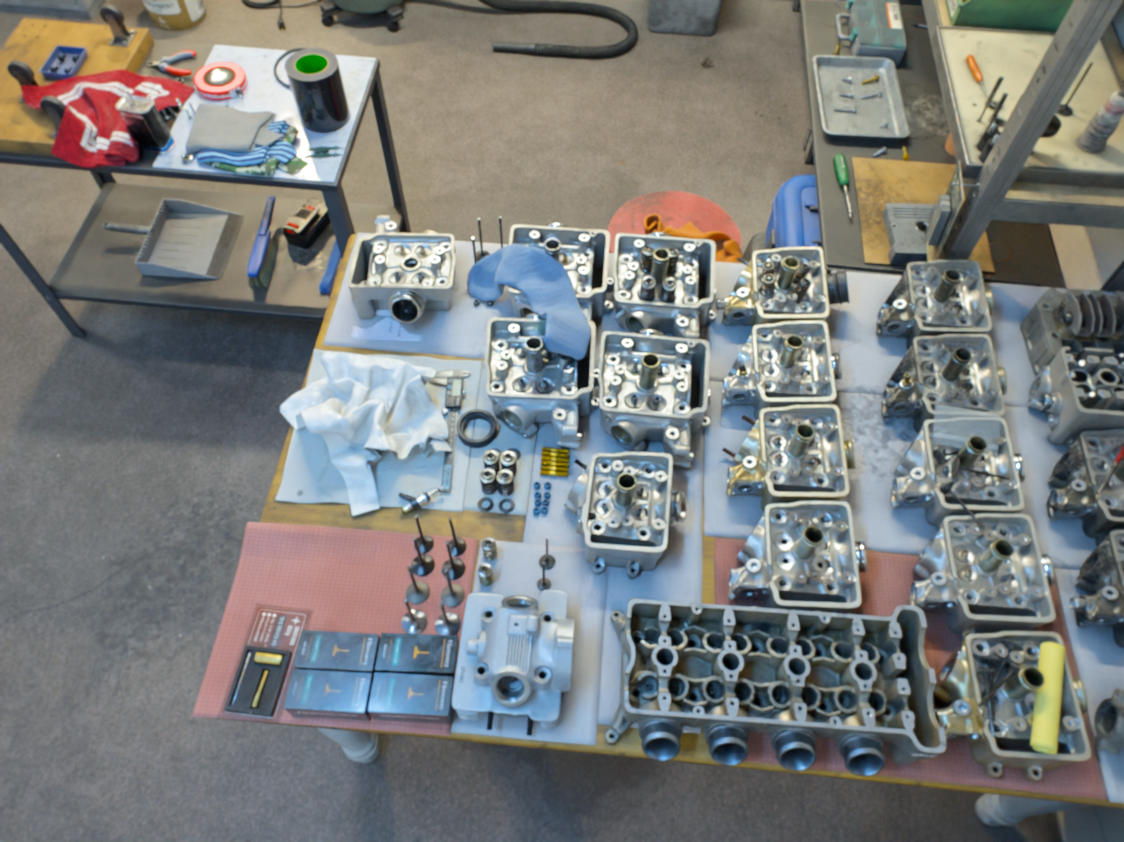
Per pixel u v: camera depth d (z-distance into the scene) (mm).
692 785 1840
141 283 2320
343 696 1134
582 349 1384
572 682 1197
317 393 1427
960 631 1239
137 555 2091
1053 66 1271
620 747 1155
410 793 1818
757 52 3239
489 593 1265
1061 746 1130
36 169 2799
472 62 3164
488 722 1129
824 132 2118
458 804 1808
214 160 1861
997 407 1384
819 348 1450
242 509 2164
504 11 3340
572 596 1265
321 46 3190
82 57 1991
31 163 1889
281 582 1265
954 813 1825
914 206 1936
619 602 1262
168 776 1825
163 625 1999
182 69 2058
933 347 1456
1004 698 1151
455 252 1558
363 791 1818
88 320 2474
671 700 1126
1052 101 1316
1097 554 1287
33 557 2082
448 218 2732
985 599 1214
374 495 1341
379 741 1872
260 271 2303
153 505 2164
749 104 3074
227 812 1791
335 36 3225
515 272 1489
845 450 1331
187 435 2276
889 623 1155
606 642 1229
